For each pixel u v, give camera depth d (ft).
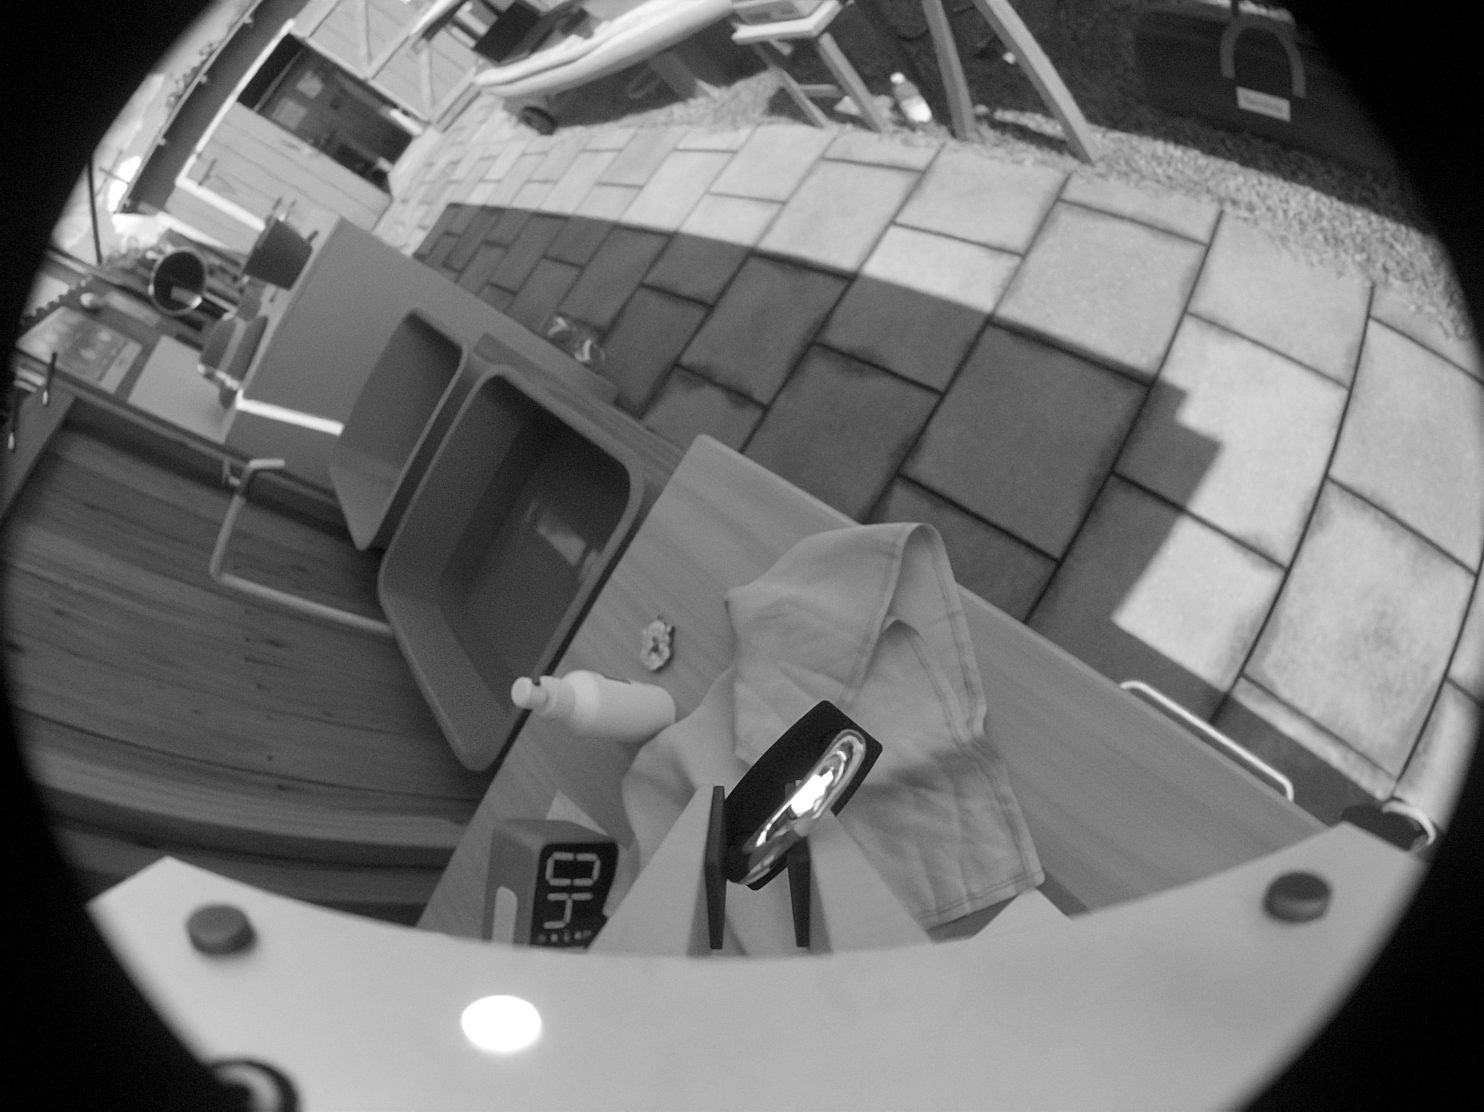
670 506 1.634
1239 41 2.829
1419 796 1.972
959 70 4.246
